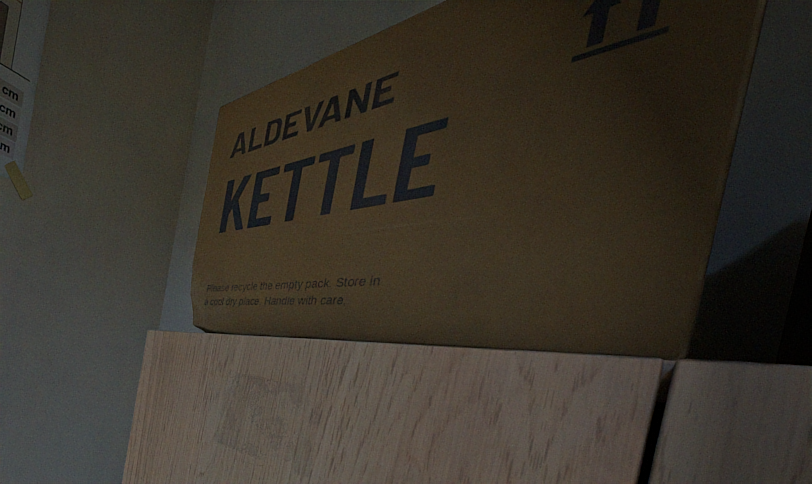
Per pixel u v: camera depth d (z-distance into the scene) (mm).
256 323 350
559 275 213
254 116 374
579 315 206
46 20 678
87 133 749
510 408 203
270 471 303
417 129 270
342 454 264
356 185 297
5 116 659
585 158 210
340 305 297
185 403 378
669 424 165
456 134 254
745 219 339
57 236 741
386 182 282
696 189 183
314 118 328
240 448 325
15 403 736
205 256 402
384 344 251
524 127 230
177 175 883
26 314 726
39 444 775
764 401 149
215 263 392
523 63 233
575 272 209
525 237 225
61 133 720
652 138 194
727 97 179
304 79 338
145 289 873
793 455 144
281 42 730
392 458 241
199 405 365
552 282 215
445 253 252
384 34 293
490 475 206
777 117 332
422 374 234
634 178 197
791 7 333
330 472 268
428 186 262
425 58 271
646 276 191
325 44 661
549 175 220
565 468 186
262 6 773
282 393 302
